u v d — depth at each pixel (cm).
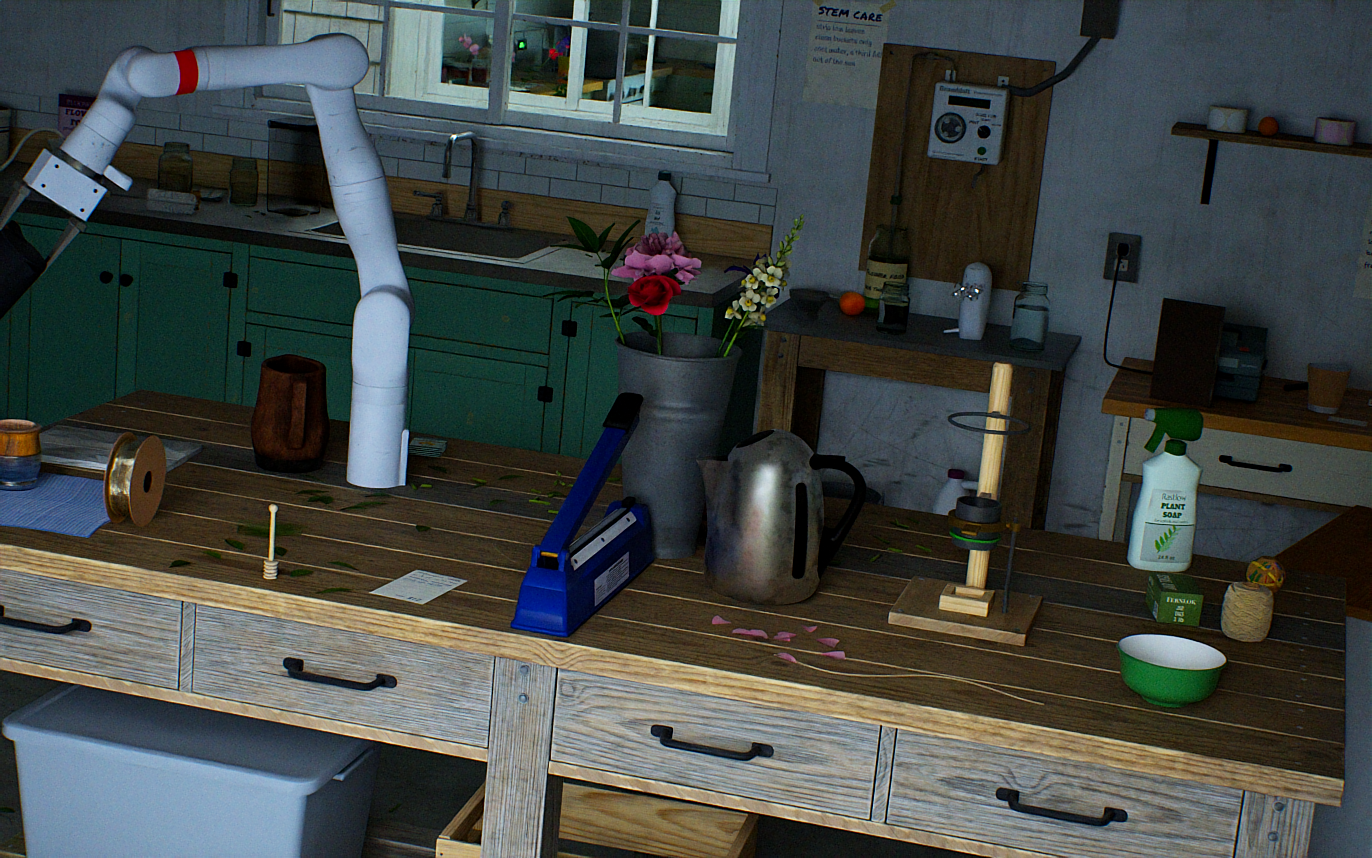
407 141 680.1
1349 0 606.0
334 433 428.2
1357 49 607.8
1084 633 352.1
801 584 349.9
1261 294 626.1
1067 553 394.6
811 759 323.4
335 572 347.6
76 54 701.9
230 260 635.7
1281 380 625.7
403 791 501.5
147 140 700.5
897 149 641.7
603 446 347.4
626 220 665.5
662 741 324.1
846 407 661.7
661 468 365.0
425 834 436.4
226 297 638.2
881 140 642.4
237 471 396.9
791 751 324.0
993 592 354.6
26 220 649.4
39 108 707.7
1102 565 389.4
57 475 383.6
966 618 348.0
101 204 648.1
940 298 648.7
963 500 352.3
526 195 671.8
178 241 638.7
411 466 410.5
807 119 648.6
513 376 621.1
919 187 642.2
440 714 336.8
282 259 631.8
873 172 644.7
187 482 387.5
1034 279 641.0
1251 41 614.2
